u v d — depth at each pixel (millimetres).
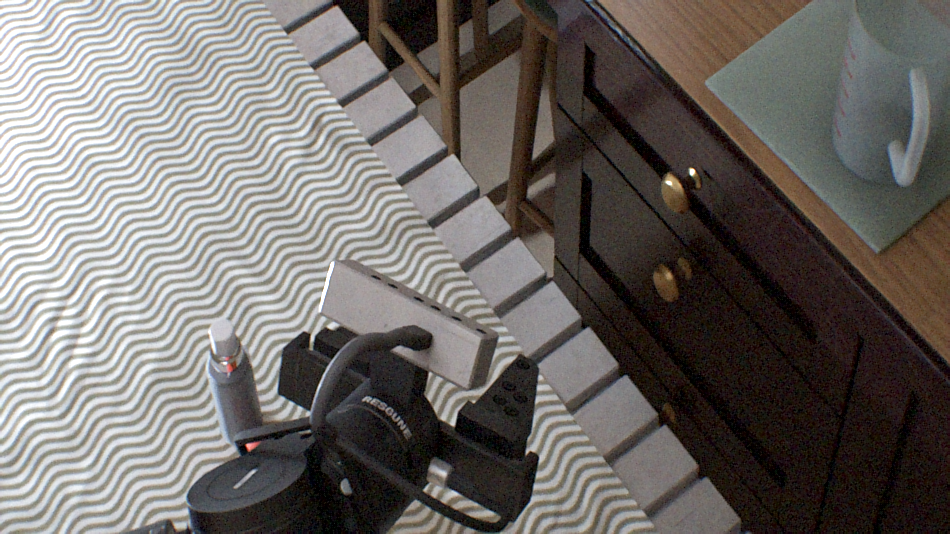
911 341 1144
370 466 696
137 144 1416
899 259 1185
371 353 780
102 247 1351
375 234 1350
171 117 1432
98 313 1313
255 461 713
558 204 1665
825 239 1198
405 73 2519
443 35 2114
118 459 1233
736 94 1275
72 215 1372
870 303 1166
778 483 1508
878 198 1210
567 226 1668
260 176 1390
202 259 1341
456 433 800
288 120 1426
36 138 1423
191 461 1230
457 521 699
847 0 1330
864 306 1173
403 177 1389
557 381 1262
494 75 2511
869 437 1329
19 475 1228
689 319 1536
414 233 1349
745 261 1396
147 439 1243
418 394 792
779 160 1242
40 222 1369
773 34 1311
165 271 1335
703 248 1438
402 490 695
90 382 1274
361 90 1451
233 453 1233
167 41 1486
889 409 1285
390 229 1352
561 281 1741
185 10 1509
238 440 726
